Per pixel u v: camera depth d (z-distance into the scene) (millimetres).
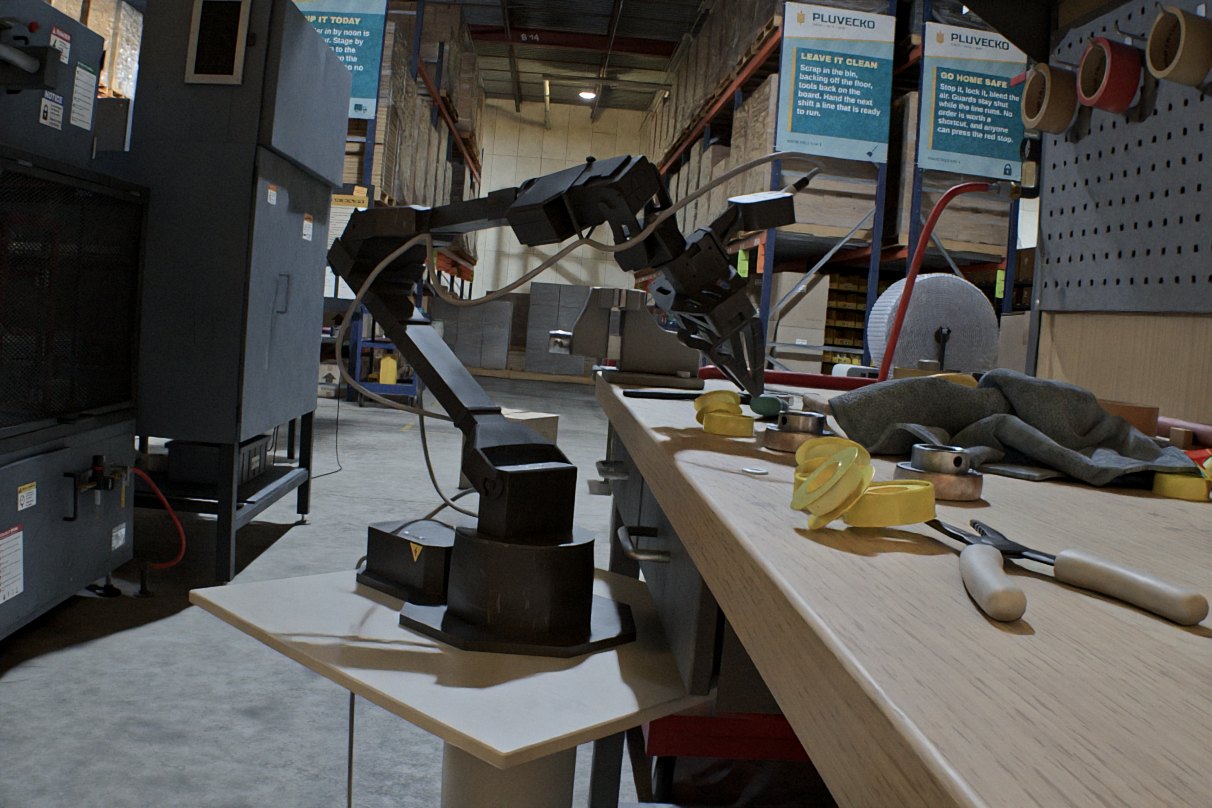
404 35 14913
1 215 2378
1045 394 766
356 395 10830
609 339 1459
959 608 343
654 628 964
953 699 251
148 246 3235
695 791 2222
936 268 12328
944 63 9969
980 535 449
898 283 5849
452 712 718
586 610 928
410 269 1088
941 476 582
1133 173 1354
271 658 2815
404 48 10800
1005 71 10001
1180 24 1137
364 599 975
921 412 803
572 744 702
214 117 3209
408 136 11782
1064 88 1501
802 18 9873
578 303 15293
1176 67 1150
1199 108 1188
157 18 3169
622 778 2265
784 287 10240
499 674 805
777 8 10066
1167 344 1282
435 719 703
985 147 10064
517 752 664
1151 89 1304
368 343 9584
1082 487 691
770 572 383
